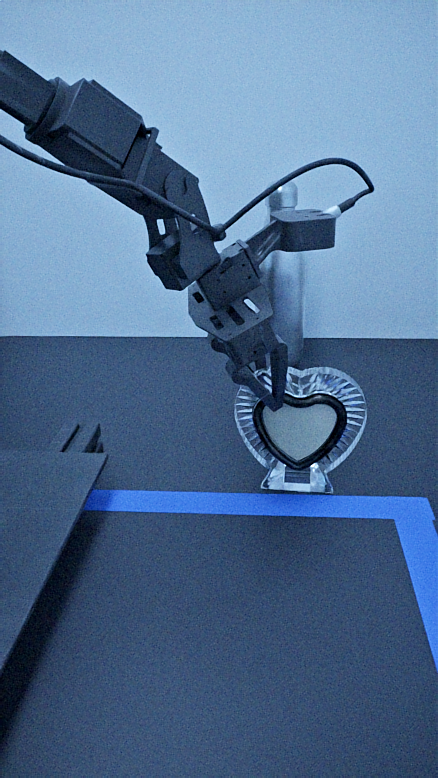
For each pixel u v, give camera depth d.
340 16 0.773
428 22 0.766
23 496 0.516
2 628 0.384
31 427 0.725
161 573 0.490
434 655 0.409
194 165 0.872
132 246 0.935
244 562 0.499
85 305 0.987
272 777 0.338
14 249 0.956
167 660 0.412
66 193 0.908
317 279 0.930
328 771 0.341
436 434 0.680
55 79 0.388
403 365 0.861
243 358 0.445
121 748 0.356
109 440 0.690
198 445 0.674
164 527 0.544
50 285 0.978
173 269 0.453
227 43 0.799
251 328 0.436
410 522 0.539
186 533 0.535
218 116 0.840
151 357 0.918
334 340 0.960
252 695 0.386
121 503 0.578
